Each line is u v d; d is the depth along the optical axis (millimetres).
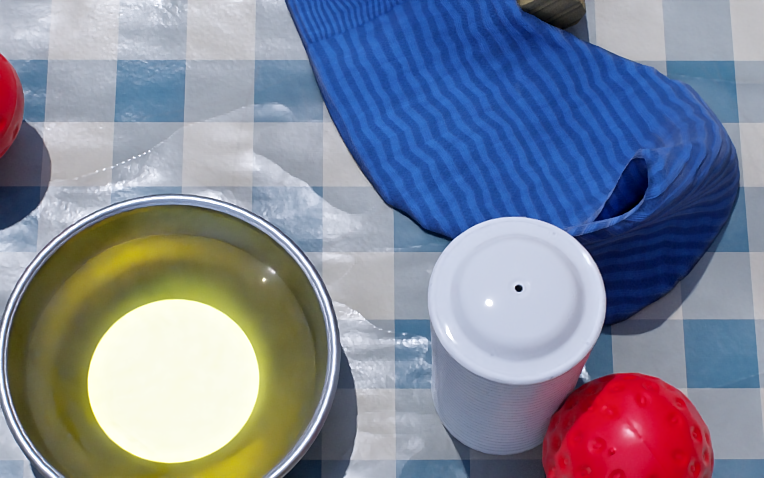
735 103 726
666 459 620
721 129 697
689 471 625
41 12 736
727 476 675
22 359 665
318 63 724
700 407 684
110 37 732
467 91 720
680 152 664
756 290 699
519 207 704
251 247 680
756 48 734
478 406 638
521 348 609
